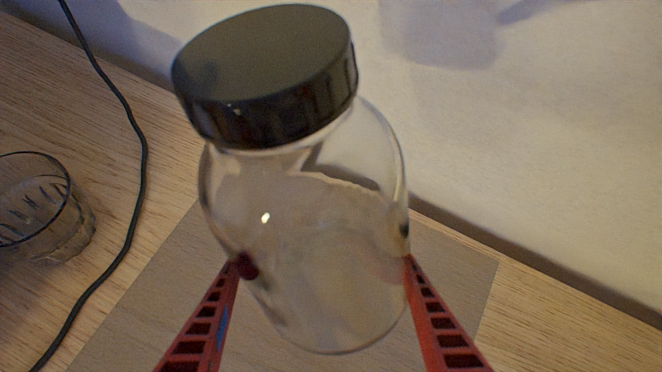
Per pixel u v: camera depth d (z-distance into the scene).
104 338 0.378
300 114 0.113
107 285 0.401
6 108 0.484
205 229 0.435
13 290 0.391
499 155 0.368
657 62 0.245
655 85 0.256
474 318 0.415
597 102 0.284
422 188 0.466
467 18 0.279
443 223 0.505
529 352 0.405
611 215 0.362
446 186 0.442
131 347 0.377
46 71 0.514
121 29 0.497
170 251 0.421
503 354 0.402
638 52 0.246
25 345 0.371
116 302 0.394
